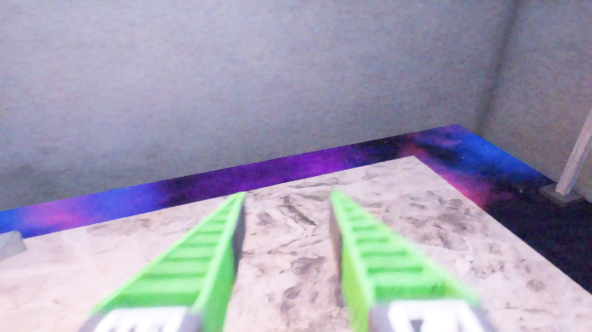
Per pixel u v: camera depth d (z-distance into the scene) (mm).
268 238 744
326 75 1029
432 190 882
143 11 811
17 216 787
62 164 906
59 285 645
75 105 854
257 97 991
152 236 743
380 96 1122
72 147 895
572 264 706
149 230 757
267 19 906
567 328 596
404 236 755
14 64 780
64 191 938
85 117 873
